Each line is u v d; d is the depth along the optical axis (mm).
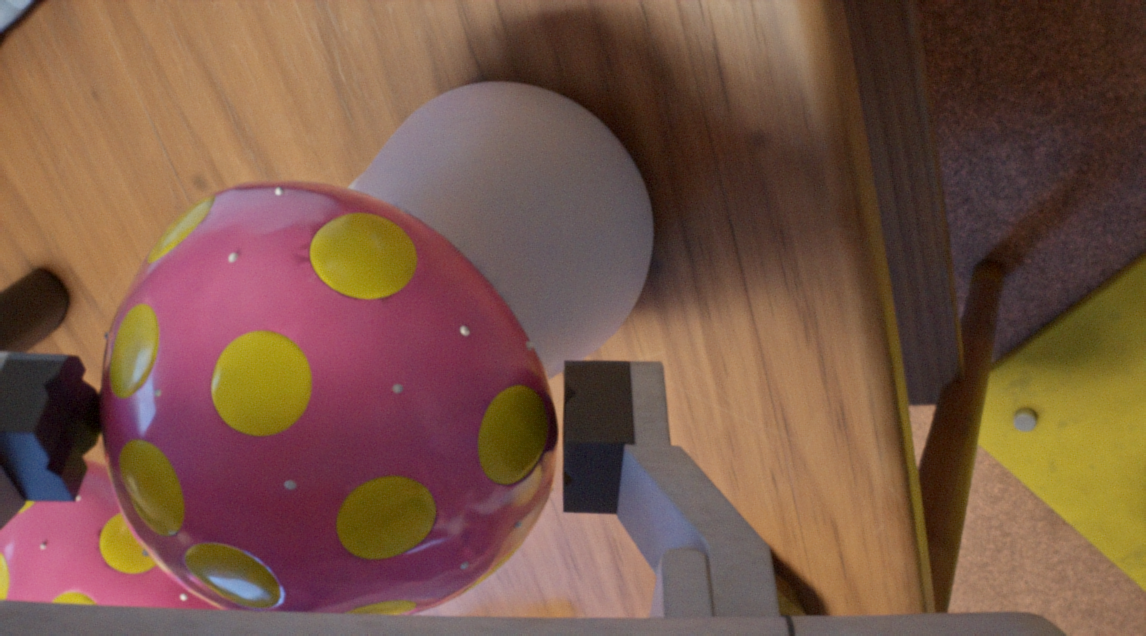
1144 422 732
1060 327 719
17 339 308
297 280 131
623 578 289
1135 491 768
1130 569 810
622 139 209
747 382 231
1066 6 609
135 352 136
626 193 194
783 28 182
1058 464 784
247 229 137
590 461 136
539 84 210
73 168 288
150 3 240
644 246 201
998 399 775
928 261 559
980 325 648
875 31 500
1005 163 682
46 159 291
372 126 234
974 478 841
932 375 599
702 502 125
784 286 213
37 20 259
